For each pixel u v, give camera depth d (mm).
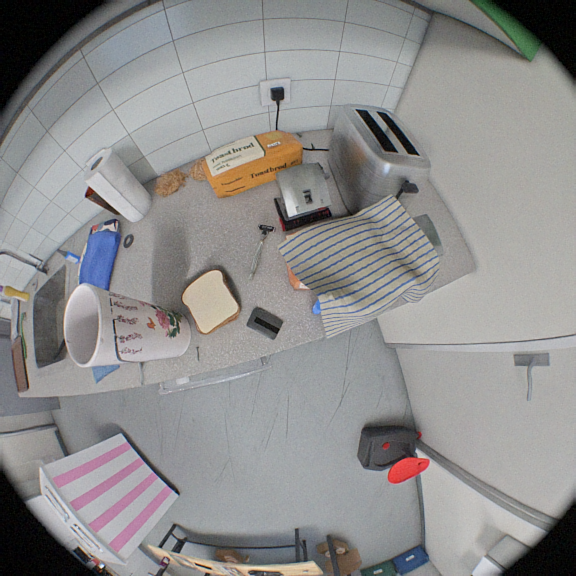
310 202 400
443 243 469
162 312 313
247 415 1158
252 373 572
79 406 995
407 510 922
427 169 295
